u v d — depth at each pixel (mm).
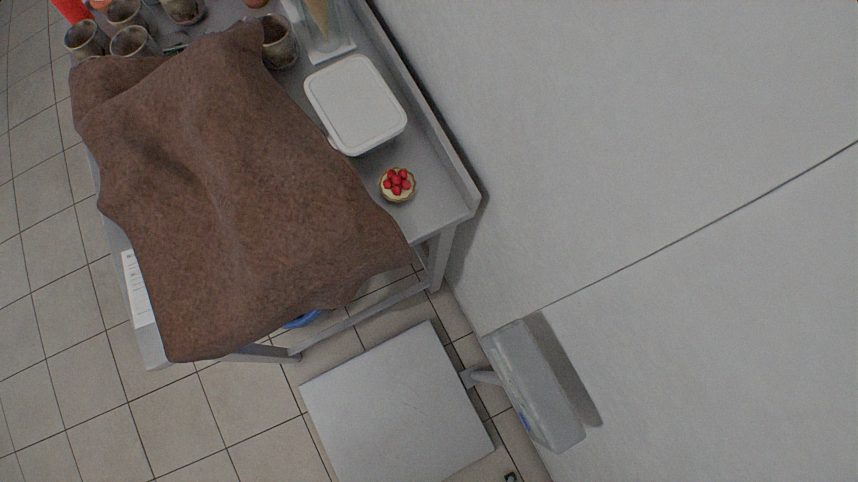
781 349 288
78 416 1452
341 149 720
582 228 496
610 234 446
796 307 261
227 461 1435
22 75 1871
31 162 1734
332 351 1550
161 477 1409
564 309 660
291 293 708
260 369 1526
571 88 394
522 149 547
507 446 1474
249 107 704
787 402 299
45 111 1809
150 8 892
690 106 277
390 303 1403
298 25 869
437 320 1590
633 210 391
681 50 262
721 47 234
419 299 1610
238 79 696
